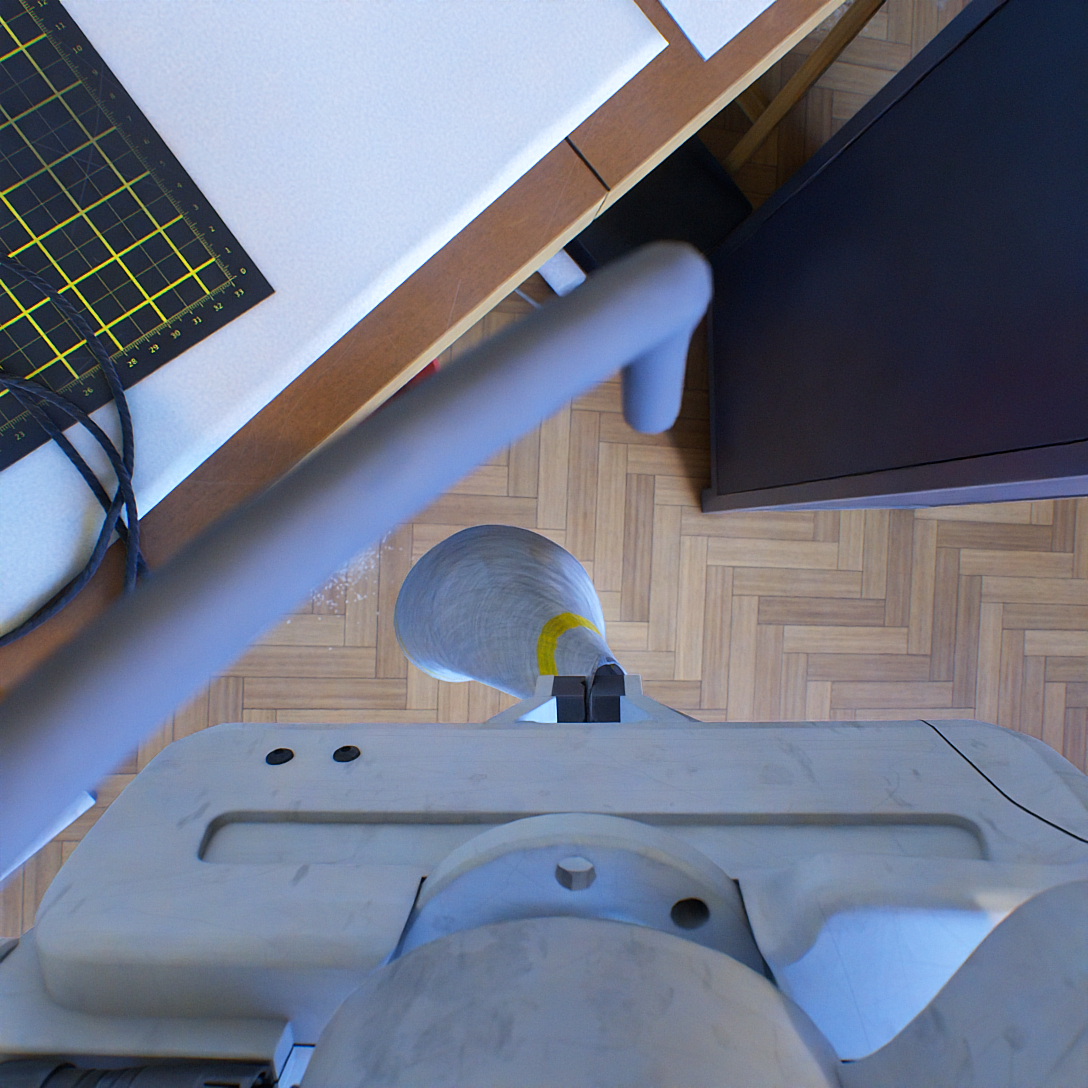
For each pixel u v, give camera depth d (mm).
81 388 365
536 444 1218
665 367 56
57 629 368
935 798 141
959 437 671
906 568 1349
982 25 630
